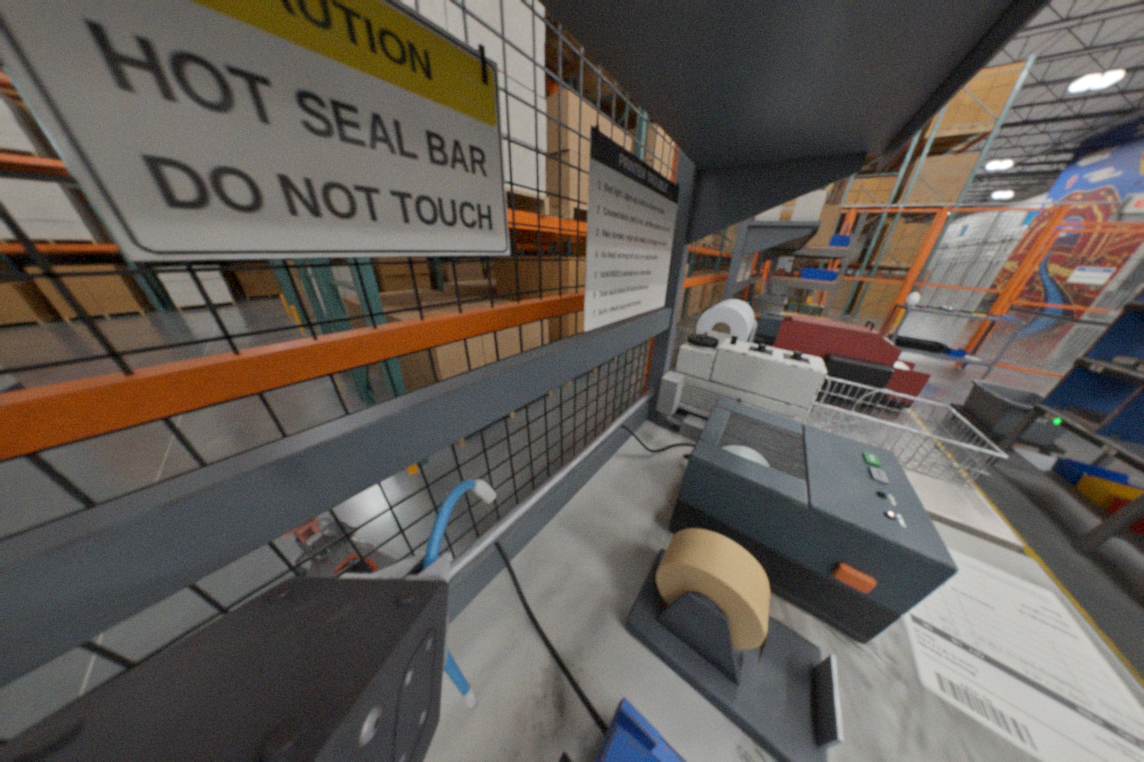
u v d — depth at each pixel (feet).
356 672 0.184
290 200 0.357
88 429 0.455
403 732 0.210
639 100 0.892
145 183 0.264
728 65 0.694
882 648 0.955
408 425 0.609
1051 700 0.812
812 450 1.202
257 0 0.282
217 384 0.578
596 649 0.963
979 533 1.427
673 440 2.169
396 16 0.382
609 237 1.042
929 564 0.747
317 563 2.922
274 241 0.357
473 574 1.050
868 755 0.726
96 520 0.311
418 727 0.234
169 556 0.353
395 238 0.479
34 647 0.279
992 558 1.266
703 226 1.673
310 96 0.341
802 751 0.696
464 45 0.466
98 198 0.245
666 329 2.020
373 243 0.454
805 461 1.145
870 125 0.921
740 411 1.513
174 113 0.264
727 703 0.787
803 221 3.331
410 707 0.221
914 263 12.924
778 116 0.926
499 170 0.602
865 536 0.836
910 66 0.630
